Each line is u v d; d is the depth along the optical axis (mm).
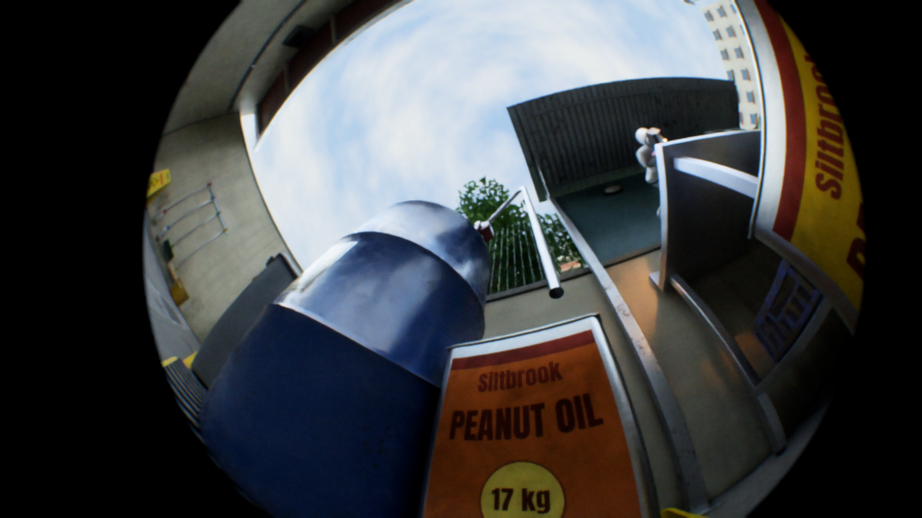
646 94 1660
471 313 509
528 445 148
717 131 1074
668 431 305
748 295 498
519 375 225
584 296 965
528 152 2114
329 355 198
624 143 2020
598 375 188
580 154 2125
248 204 1763
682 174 511
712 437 235
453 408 207
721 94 1397
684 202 555
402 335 299
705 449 220
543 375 214
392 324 300
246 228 1714
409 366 268
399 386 236
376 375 223
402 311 332
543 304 1026
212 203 1010
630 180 2031
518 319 999
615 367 191
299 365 161
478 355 272
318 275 308
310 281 289
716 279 661
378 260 391
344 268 339
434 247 527
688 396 391
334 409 150
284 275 751
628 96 1698
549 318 934
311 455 86
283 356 155
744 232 589
